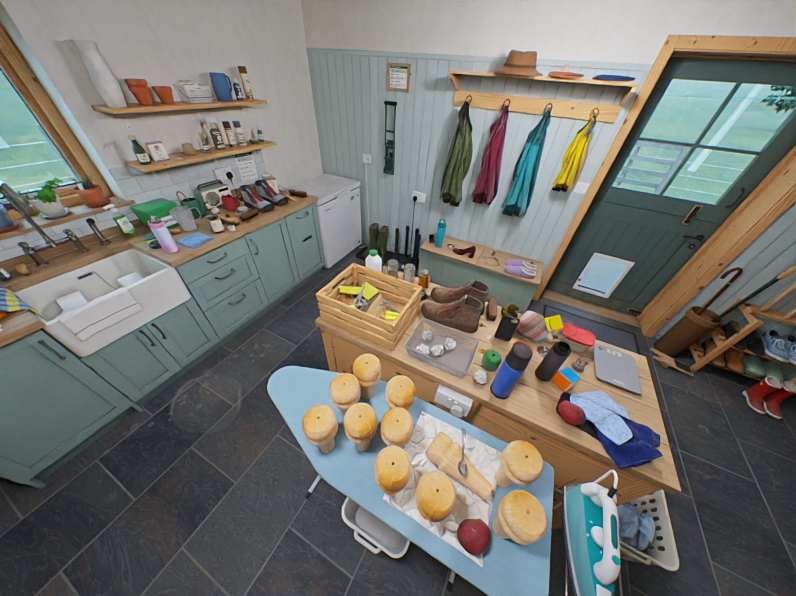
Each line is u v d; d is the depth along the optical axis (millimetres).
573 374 1073
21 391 1238
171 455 1589
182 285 1685
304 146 2886
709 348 2264
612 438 915
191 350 1921
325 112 2804
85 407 1477
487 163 2221
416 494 657
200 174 2089
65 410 1404
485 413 1115
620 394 1086
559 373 1079
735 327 2182
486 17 1856
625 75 1715
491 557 682
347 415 741
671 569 1145
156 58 1657
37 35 1275
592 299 2881
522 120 2087
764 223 1793
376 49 2268
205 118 1889
